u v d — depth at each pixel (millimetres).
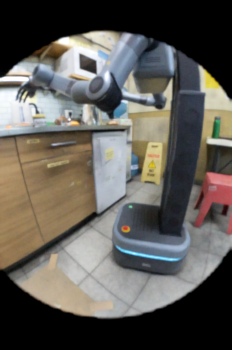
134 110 2150
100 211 1217
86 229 1074
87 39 1263
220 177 964
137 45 297
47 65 1043
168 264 618
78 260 795
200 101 436
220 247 777
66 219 922
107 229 1068
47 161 728
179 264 626
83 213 1052
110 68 312
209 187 906
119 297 574
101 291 608
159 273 685
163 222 662
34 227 733
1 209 574
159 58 395
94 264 768
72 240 960
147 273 694
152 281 644
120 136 1231
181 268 695
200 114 452
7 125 923
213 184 884
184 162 532
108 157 1149
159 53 388
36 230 747
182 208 603
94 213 1283
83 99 386
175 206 611
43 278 660
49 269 721
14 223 635
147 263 658
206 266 667
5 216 593
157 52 389
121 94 361
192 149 505
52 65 1079
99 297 576
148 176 1935
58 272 706
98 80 320
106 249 878
